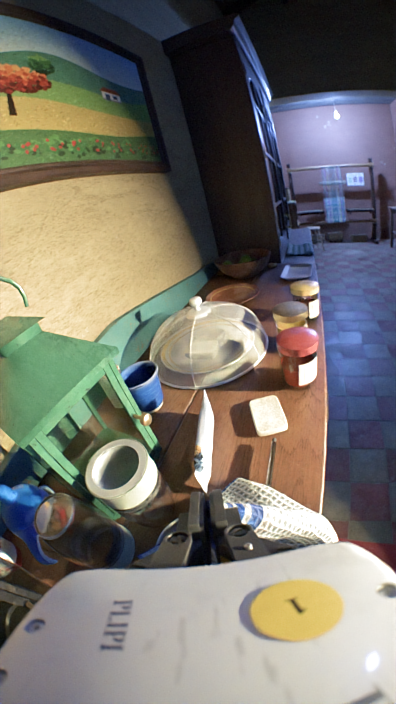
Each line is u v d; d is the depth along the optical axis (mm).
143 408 470
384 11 923
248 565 57
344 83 1851
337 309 2397
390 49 1293
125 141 569
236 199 1096
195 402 488
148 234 741
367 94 1923
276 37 1685
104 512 276
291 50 1764
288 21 1477
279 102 2391
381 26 1108
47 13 202
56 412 219
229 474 342
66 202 451
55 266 448
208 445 351
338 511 918
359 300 2455
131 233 666
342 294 2653
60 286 464
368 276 2941
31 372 220
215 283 1071
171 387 544
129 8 416
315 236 4370
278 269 1059
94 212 531
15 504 223
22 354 223
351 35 1362
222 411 453
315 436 359
